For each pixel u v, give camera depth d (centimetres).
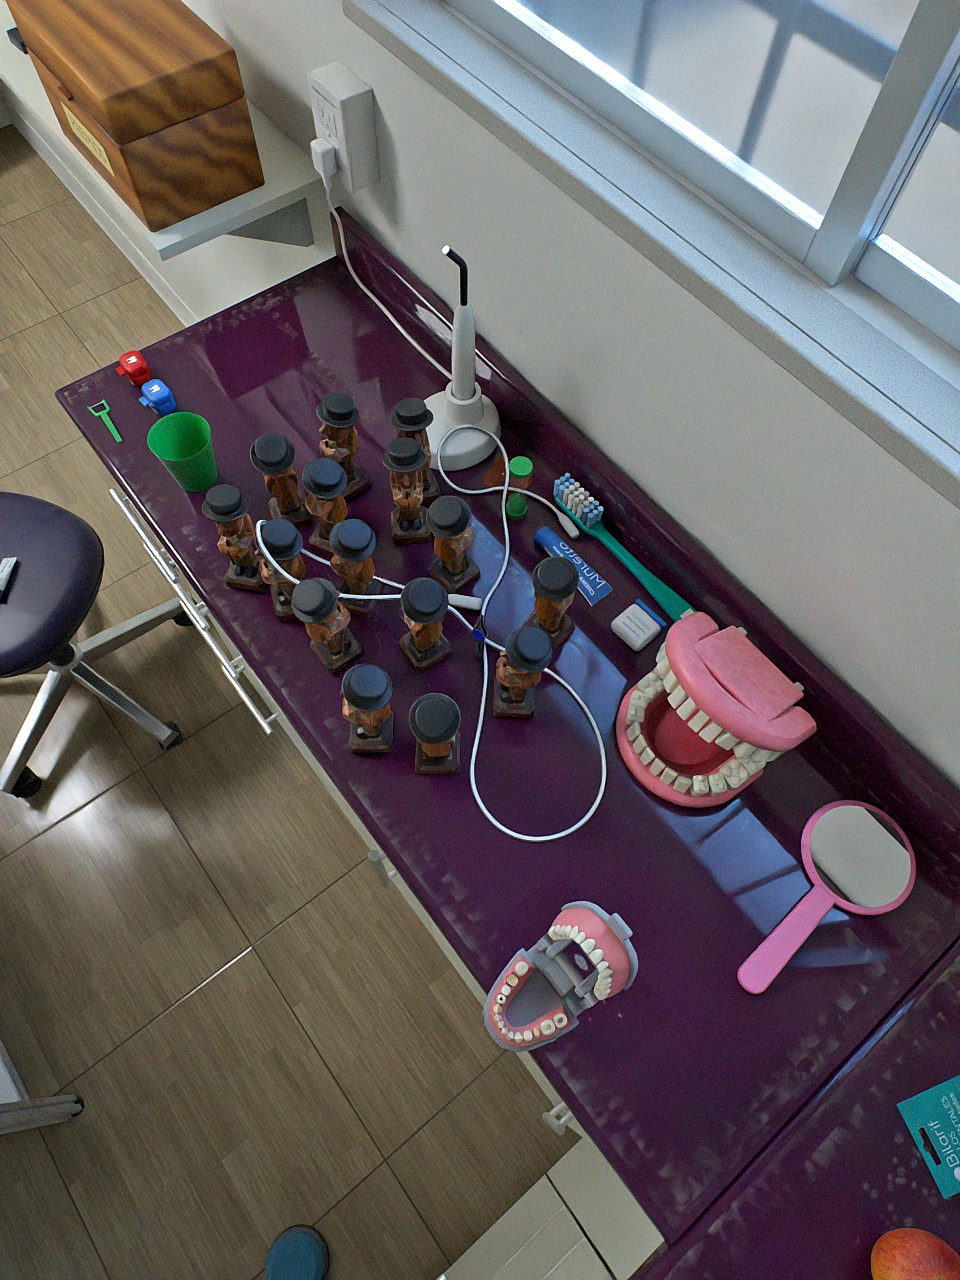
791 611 83.6
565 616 89.1
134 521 103.8
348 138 94.6
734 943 75.8
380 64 88.1
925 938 76.5
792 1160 68.1
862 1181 67.6
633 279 75.0
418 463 84.5
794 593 81.6
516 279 90.0
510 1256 109.8
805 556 77.2
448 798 81.2
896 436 59.1
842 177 59.2
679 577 90.6
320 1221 138.6
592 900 77.1
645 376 81.4
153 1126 144.1
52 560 140.6
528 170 78.3
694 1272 64.5
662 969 74.6
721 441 77.7
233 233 118.6
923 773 76.5
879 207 59.6
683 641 74.0
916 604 69.4
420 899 77.1
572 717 85.5
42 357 224.9
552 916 76.4
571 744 84.1
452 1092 147.8
